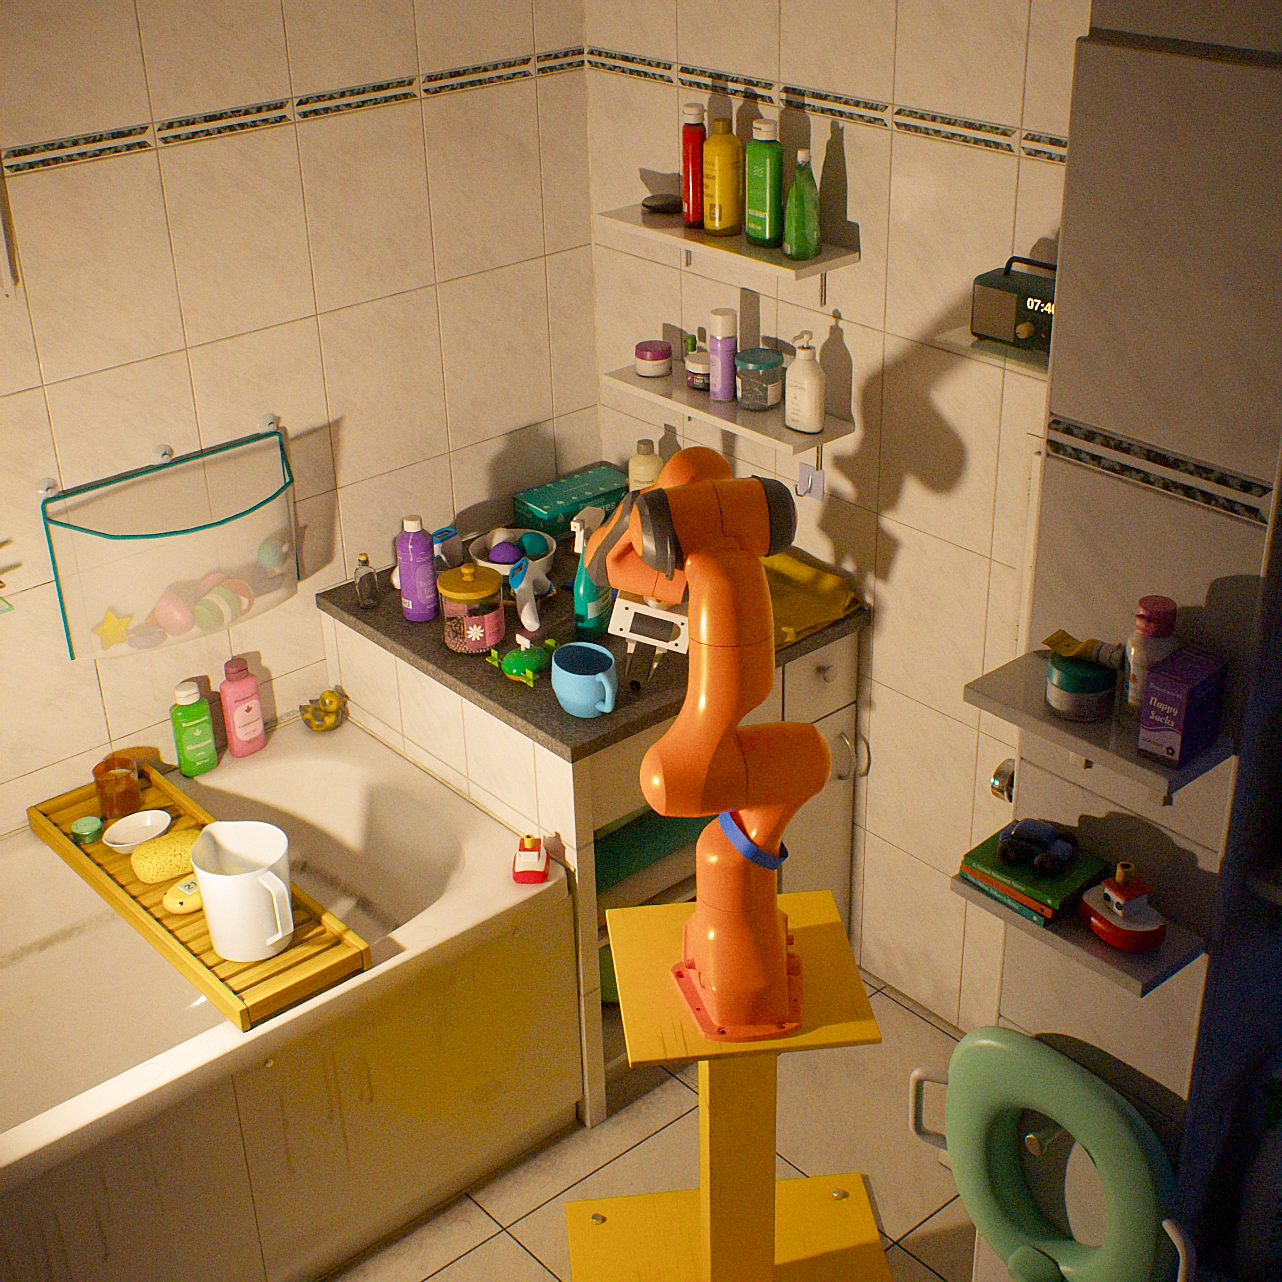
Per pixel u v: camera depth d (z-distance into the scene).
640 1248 2.985
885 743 3.353
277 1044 2.675
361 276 3.205
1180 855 1.717
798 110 3.003
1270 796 1.695
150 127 2.854
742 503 2.332
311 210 3.094
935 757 3.262
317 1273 2.952
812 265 2.935
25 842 3.097
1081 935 1.735
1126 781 1.739
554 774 2.939
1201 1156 1.884
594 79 3.366
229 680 3.260
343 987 2.734
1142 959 1.701
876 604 3.249
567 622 3.245
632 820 3.209
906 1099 3.298
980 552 3.014
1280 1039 1.918
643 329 3.496
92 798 3.161
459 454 3.488
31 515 2.946
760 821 2.403
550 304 3.510
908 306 2.957
